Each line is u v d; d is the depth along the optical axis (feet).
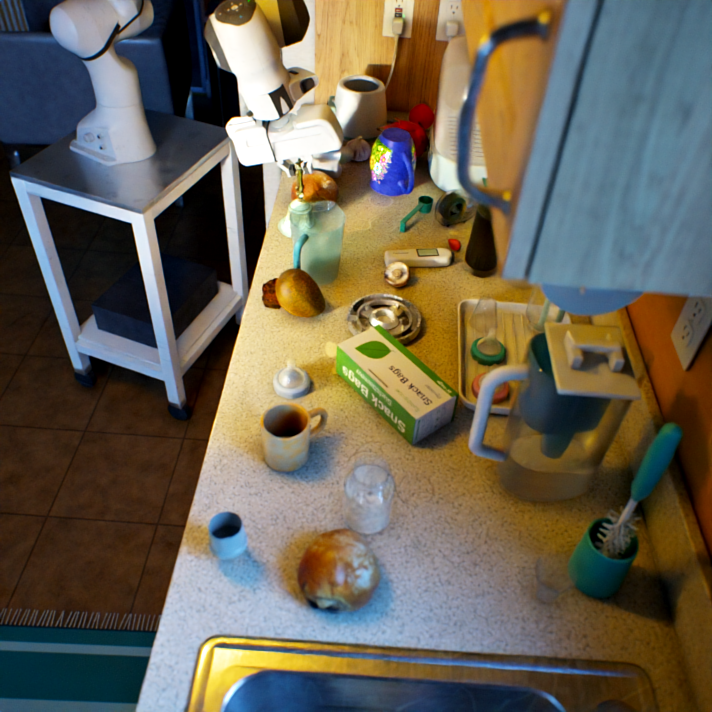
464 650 2.680
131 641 5.577
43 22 10.009
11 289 8.576
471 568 2.932
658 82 1.388
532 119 1.510
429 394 3.365
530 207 1.601
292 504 3.102
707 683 2.510
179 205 10.108
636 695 2.591
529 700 2.628
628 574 2.958
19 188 5.821
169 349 6.518
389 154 4.795
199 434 7.143
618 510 3.189
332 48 5.673
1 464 6.728
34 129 9.079
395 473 3.256
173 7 9.391
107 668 5.416
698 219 1.598
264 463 3.253
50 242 6.264
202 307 7.397
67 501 6.480
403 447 3.373
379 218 4.799
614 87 1.398
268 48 3.694
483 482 3.254
